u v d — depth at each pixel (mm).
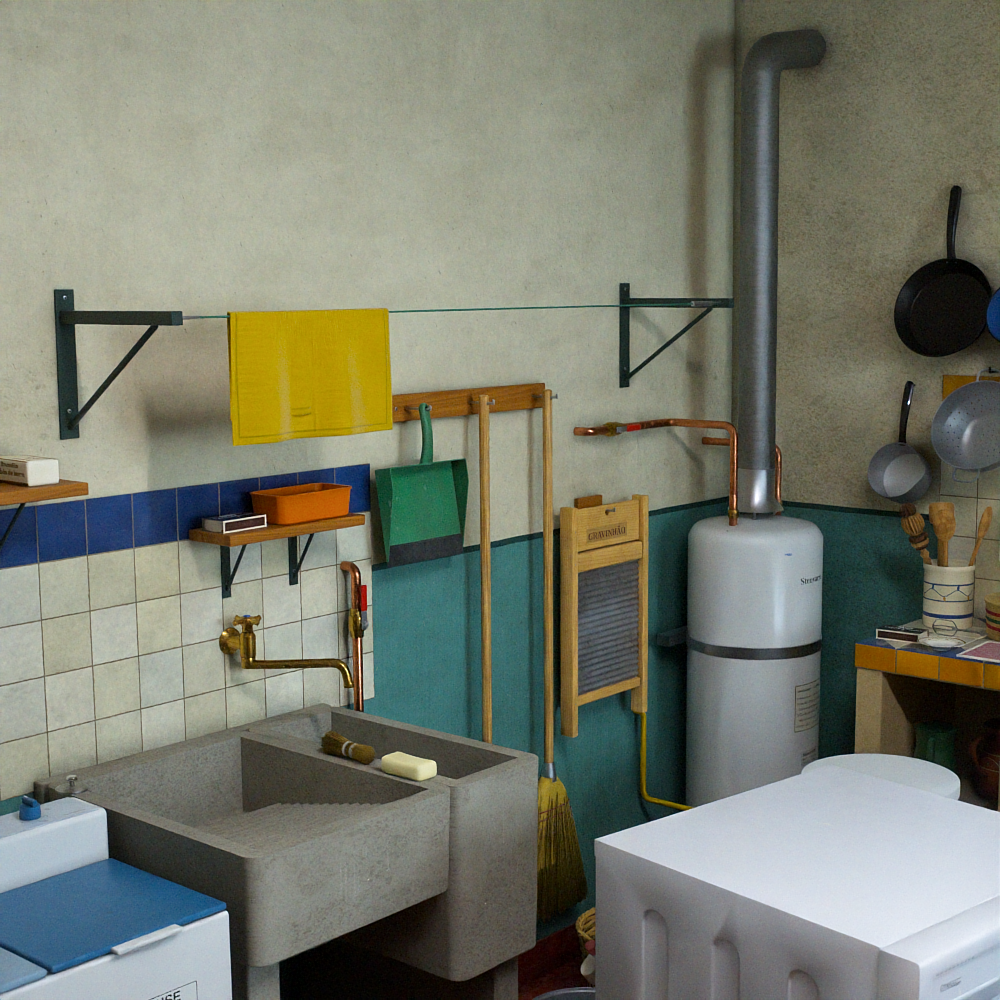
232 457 3181
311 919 2593
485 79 3654
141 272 2977
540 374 3892
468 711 3792
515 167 3759
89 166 2870
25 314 2796
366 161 3391
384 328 3031
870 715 3871
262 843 2707
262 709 3295
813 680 4197
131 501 3001
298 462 3316
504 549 3844
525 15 3741
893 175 4147
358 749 2983
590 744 4174
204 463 3129
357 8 3334
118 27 2890
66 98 2821
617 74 4026
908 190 4124
